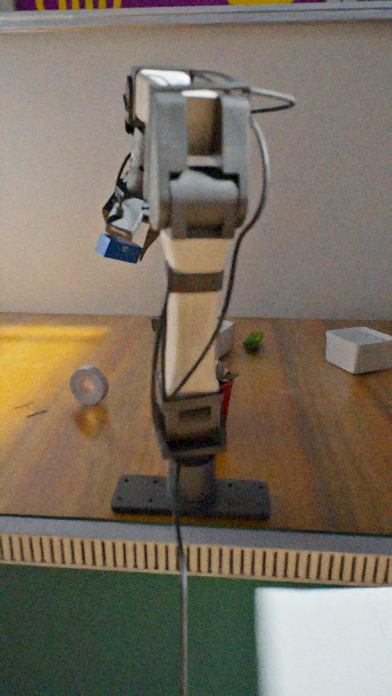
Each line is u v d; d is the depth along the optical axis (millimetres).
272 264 1474
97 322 1469
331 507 599
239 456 715
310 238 1442
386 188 1383
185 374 538
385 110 1323
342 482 651
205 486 578
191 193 447
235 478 660
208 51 1314
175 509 508
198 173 452
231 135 446
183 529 563
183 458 567
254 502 591
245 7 1242
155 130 431
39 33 1334
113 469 681
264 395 934
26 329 1390
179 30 1304
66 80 1365
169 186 447
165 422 567
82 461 701
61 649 957
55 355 1165
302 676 905
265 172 470
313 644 969
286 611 1046
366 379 1017
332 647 963
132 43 1323
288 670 916
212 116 467
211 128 474
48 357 1151
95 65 1347
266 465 692
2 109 1402
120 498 601
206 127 472
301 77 1315
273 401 907
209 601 1072
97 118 1389
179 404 543
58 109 1390
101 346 1235
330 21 1244
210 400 556
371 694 872
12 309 1587
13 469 680
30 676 904
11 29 1309
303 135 1358
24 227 1502
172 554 547
